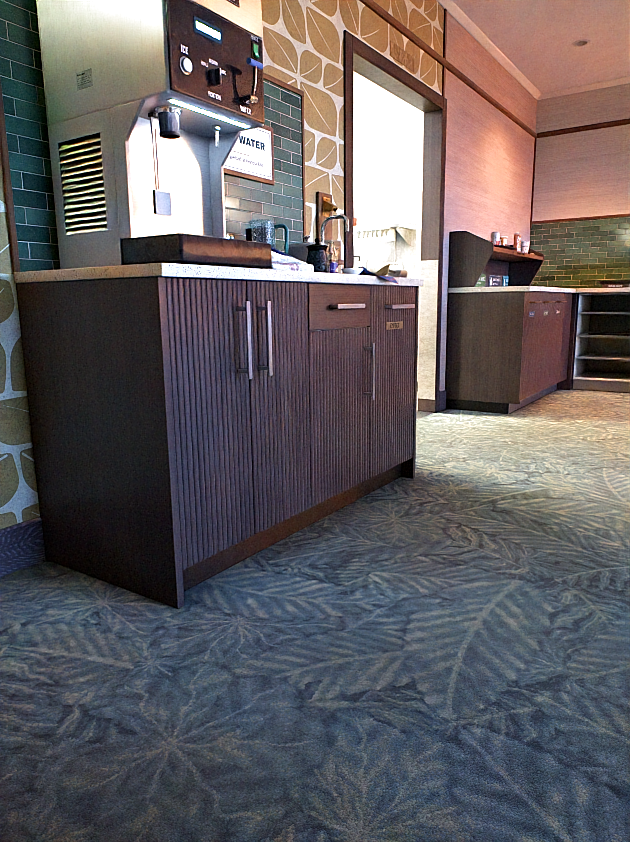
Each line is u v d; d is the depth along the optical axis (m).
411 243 5.381
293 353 1.988
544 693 1.288
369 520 2.322
